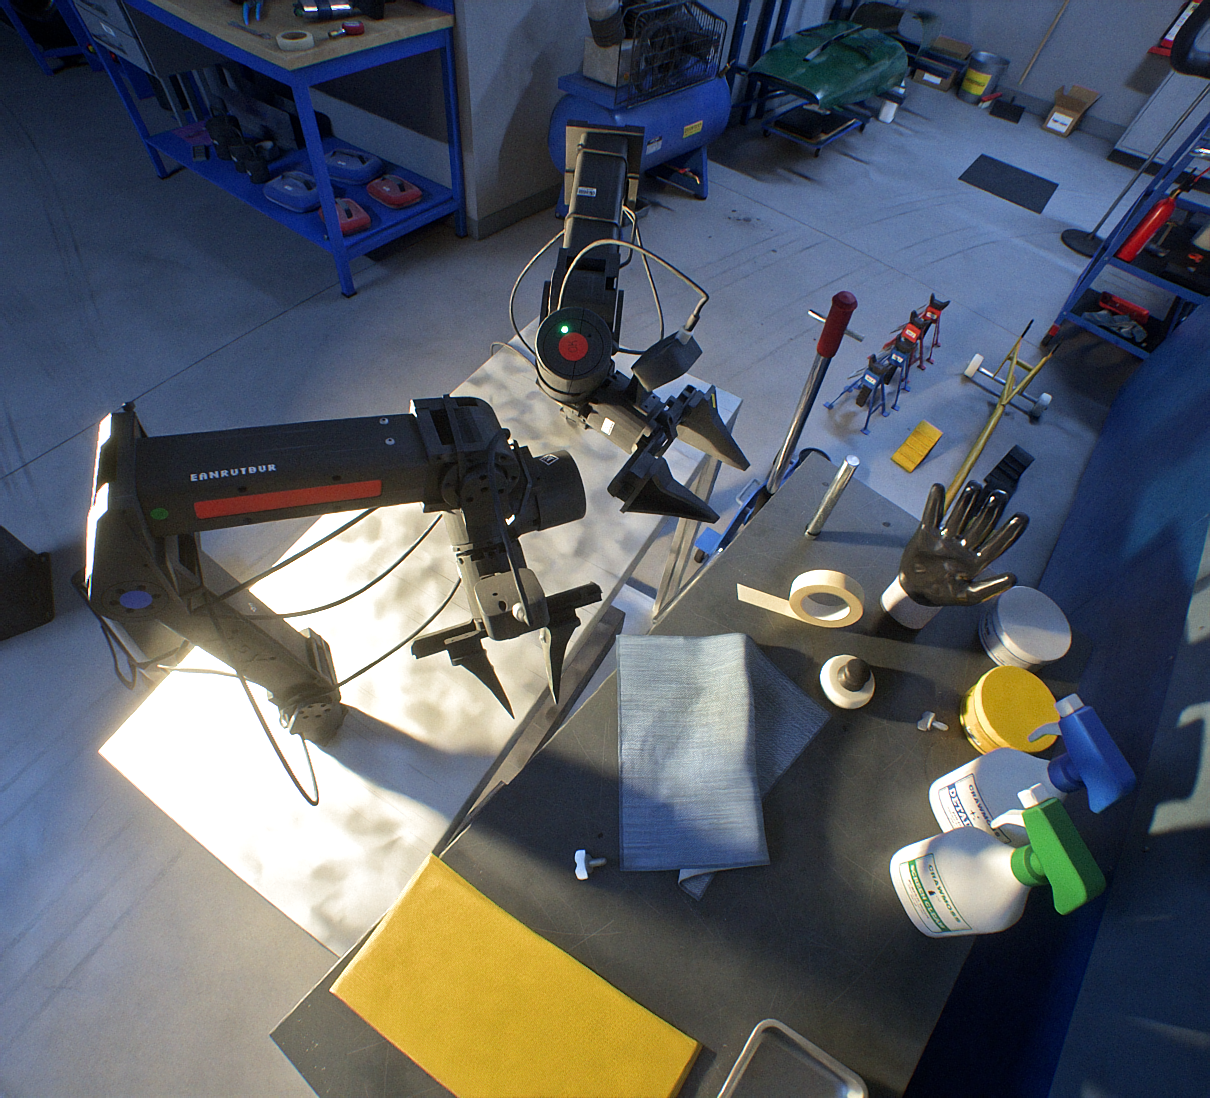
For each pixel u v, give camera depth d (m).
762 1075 0.525
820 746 0.709
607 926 0.597
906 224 3.233
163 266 2.588
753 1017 0.559
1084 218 3.553
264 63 1.843
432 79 2.300
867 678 0.709
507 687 0.767
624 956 0.583
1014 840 0.566
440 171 2.631
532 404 1.019
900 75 3.297
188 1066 1.165
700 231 2.961
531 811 0.652
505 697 0.562
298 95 1.837
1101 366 2.698
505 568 0.526
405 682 0.760
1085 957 0.690
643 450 0.575
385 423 0.436
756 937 0.598
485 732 0.736
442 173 2.632
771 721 0.720
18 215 2.753
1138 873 0.677
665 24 2.133
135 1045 1.175
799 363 2.466
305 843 0.652
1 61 3.634
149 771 0.674
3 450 1.978
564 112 2.371
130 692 1.574
